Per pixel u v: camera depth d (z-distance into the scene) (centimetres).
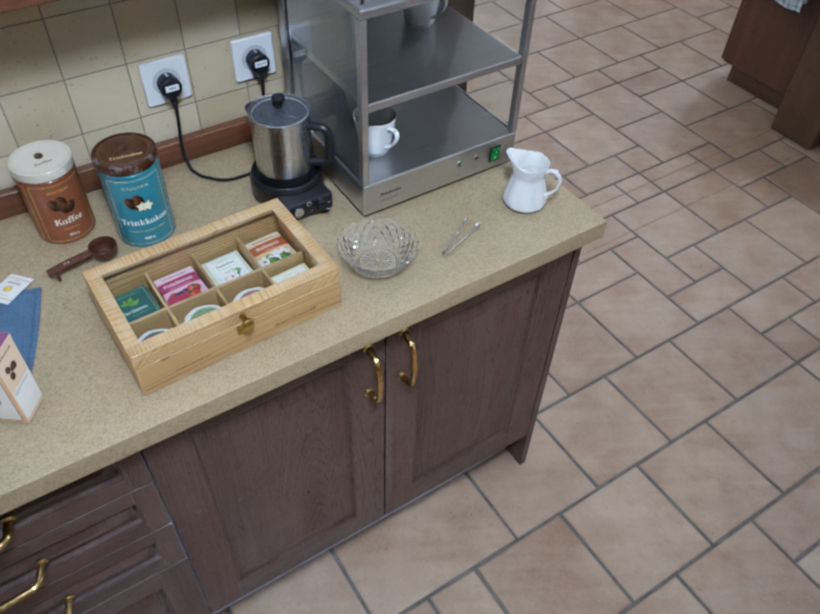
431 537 190.2
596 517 195.1
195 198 139.7
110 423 105.0
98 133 135.9
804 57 298.2
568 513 195.7
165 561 137.2
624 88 343.5
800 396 223.9
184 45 134.2
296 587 180.6
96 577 128.8
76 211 127.6
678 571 185.8
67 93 128.2
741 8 328.6
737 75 345.0
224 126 147.5
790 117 313.3
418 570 184.2
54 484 101.3
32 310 119.2
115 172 118.1
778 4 313.1
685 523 194.5
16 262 126.8
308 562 185.0
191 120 144.6
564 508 196.9
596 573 184.7
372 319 119.8
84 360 112.7
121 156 120.0
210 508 133.8
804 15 305.5
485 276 127.3
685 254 266.3
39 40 120.3
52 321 117.9
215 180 142.8
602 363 230.9
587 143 312.4
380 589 180.7
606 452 208.8
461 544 189.1
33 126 128.6
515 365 166.1
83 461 101.6
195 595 151.4
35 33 119.3
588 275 257.7
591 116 326.6
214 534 140.3
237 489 134.9
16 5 95.6
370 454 153.9
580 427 214.4
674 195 289.6
